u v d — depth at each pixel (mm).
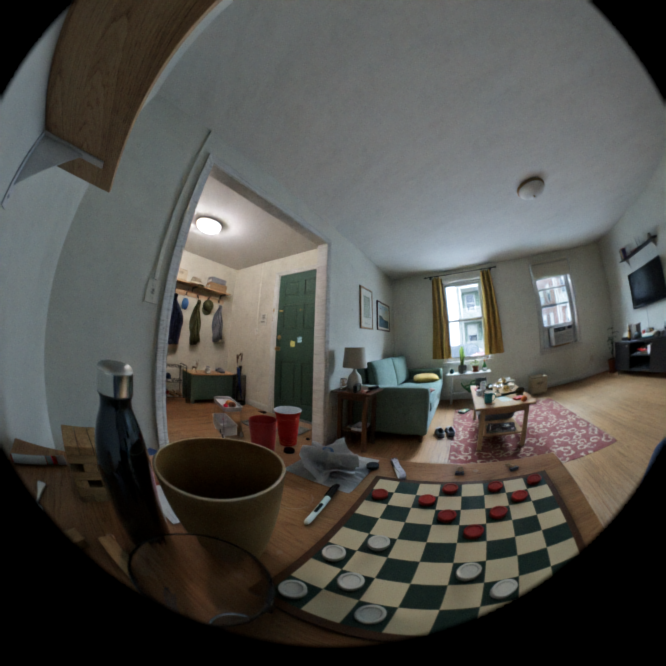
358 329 2674
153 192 867
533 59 471
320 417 1788
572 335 2086
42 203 188
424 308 3835
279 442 510
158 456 133
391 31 620
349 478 335
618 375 1032
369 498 253
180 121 982
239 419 2219
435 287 3685
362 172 1662
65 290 450
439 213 2128
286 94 1012
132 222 767
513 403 1206
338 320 2293
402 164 1542
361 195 1947
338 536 157
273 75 882
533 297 2767
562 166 1108
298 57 788
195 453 191
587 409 925
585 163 940
